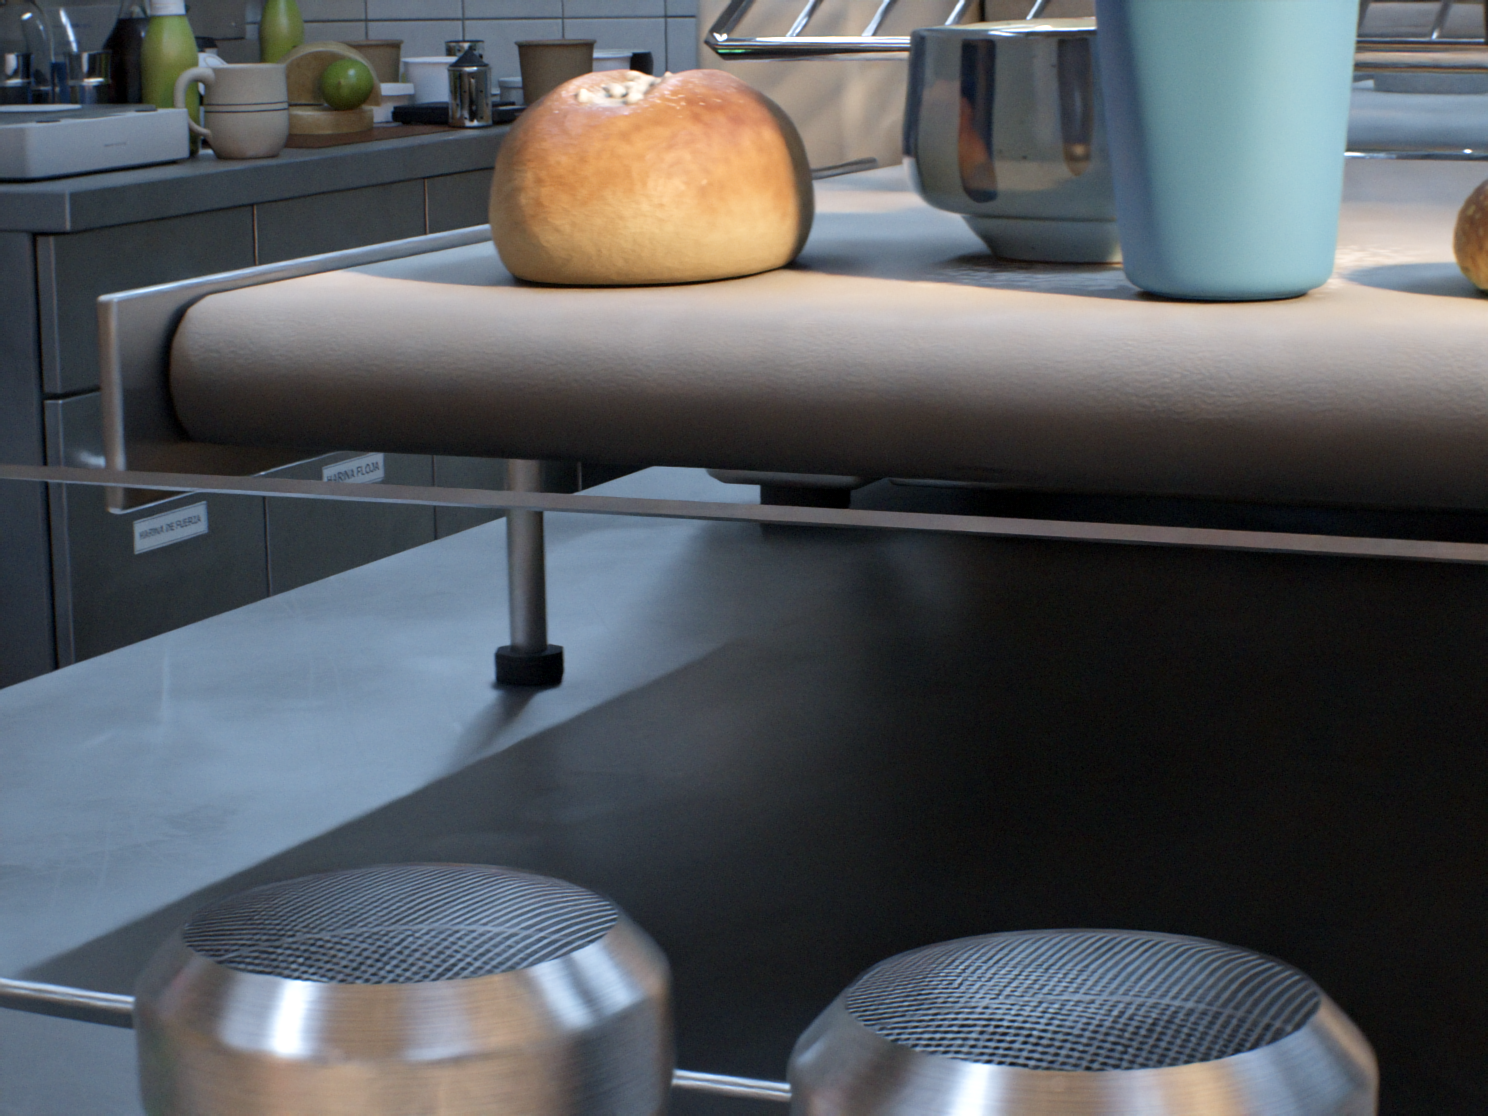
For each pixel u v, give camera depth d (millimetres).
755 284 870
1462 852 839
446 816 893
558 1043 422
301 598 1189
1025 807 891
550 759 952
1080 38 868
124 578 3364
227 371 852
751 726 987
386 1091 415
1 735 991
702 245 862
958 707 1006
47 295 3234
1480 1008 717
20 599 3293
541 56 4170
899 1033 436
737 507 707
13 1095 588
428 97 4245
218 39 4681
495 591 1195
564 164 857
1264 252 801
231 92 3538
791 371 792
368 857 854
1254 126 793
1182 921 787
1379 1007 720
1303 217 803
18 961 769
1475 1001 722
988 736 970
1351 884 813
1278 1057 390
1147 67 798
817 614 1146
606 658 1083
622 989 433
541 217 859
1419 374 736
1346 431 740
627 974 436
